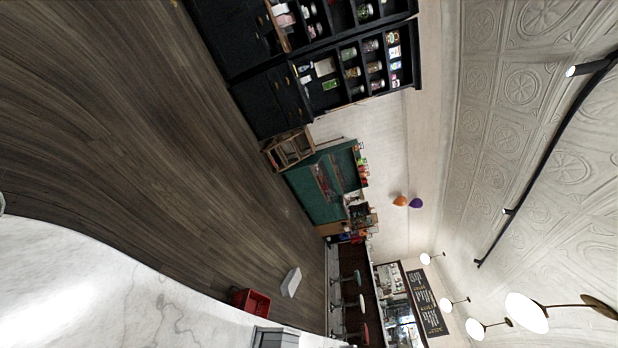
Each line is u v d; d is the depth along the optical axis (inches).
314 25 73.79
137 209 30.89
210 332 10.97
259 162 87.36
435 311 161.93
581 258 44.14
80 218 22.44
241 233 60.65
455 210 124.38
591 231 40.70
